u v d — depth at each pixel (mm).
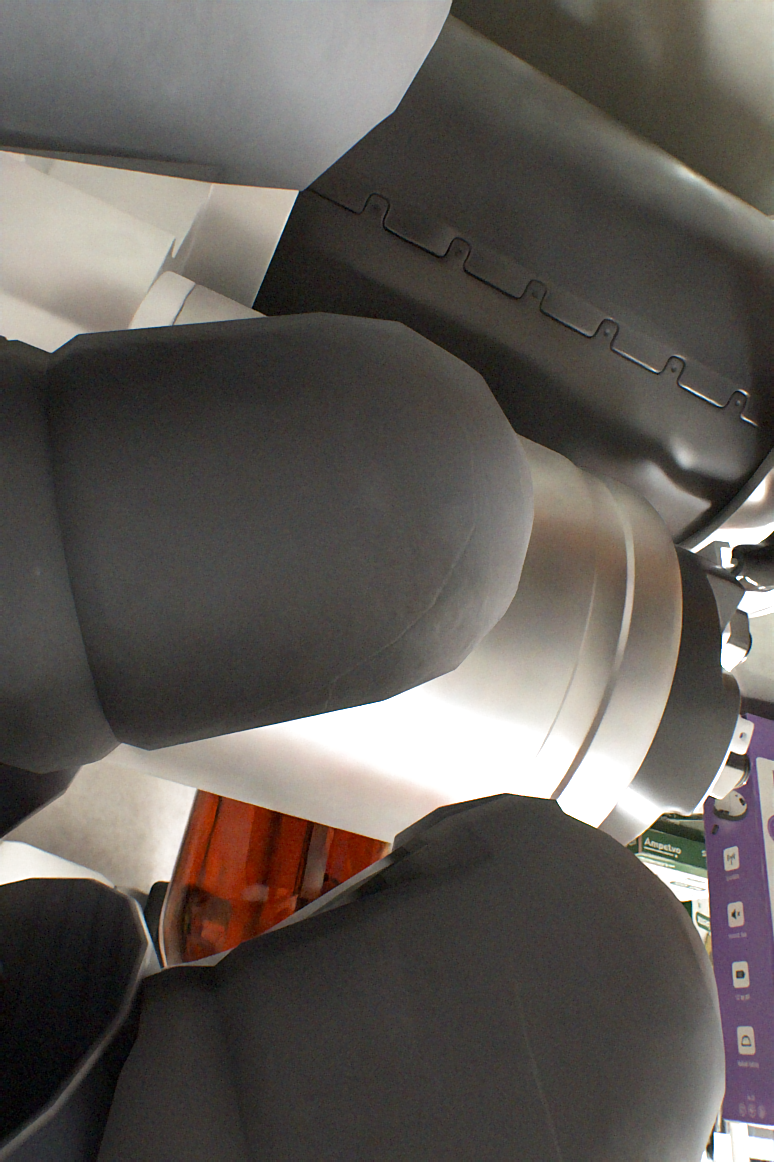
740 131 195
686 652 113
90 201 98
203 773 101
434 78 130
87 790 436
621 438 153
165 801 491
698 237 147
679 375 148
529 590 99
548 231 136
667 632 105
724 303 147
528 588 99
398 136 128
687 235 146
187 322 93
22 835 395
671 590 108
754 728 424
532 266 137
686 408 150
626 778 104
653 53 184
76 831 426
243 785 102
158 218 112
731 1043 369
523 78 141
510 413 150
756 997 363
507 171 133
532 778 103
